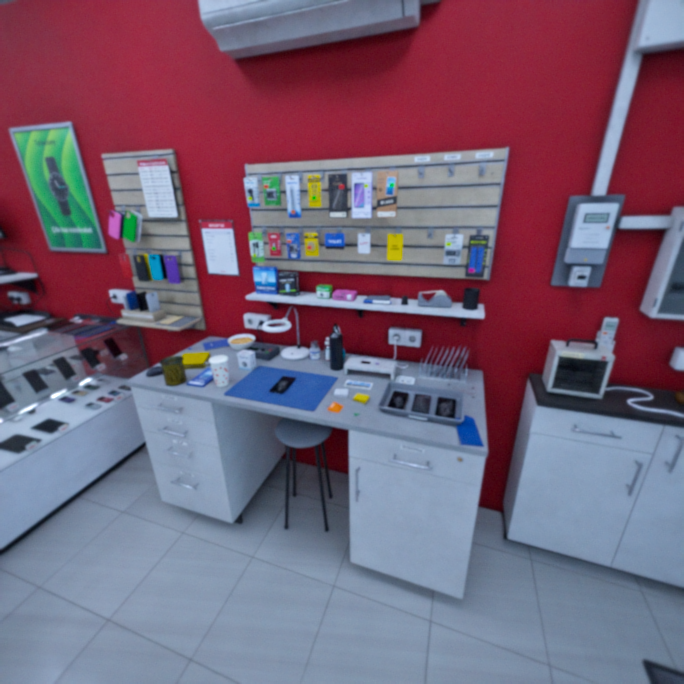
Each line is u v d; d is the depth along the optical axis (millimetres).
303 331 2066
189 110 1816
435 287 1716
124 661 1437
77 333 2274
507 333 1680
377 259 1743
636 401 1462
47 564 1828
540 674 1372
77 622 1574
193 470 1871
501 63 1337
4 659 1461
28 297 2817
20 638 1527
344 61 1506
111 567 1800
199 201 1988
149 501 2185
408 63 1433
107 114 1986
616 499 1542
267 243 1932
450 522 1413
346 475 2349
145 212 2117
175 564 1804
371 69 1483
